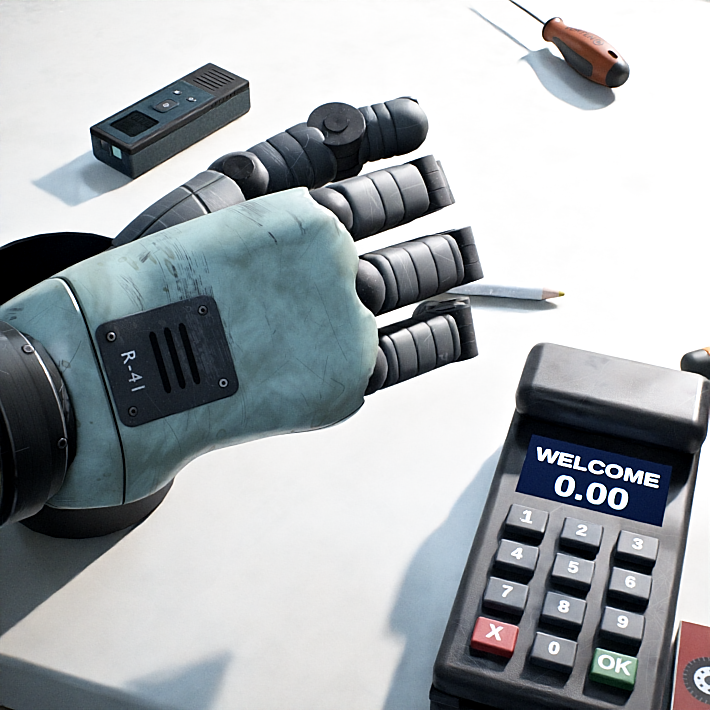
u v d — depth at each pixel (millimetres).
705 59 838
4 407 358
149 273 395
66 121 775
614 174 739
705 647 484
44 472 369
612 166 745
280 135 448
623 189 728
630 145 761
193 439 402
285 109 788
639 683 445
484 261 677
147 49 841
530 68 827
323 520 544
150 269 396
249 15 877
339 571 524
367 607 511
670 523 499
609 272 671
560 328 638
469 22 873
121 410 386
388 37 856
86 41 848
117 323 386
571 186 729
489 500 508
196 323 396
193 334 396
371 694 482
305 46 846
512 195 722
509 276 668
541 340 631
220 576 522
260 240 405
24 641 498
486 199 719
